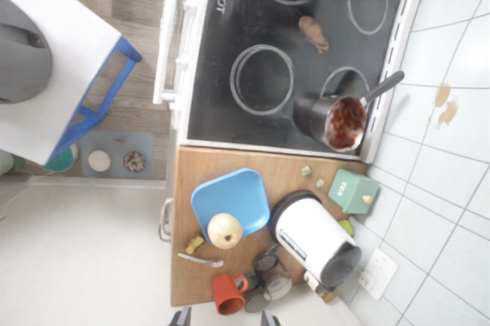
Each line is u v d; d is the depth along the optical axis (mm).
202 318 599
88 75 489
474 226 423
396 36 560
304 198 601
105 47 483
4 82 382
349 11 495
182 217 515
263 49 455
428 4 521
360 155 685
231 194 542
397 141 606
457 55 462
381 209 644
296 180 607
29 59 400
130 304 583
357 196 595
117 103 1132
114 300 581
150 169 1330
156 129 1267
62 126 503
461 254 439
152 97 1196
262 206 588
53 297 549
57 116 491
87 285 602
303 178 614
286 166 577
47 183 1039
